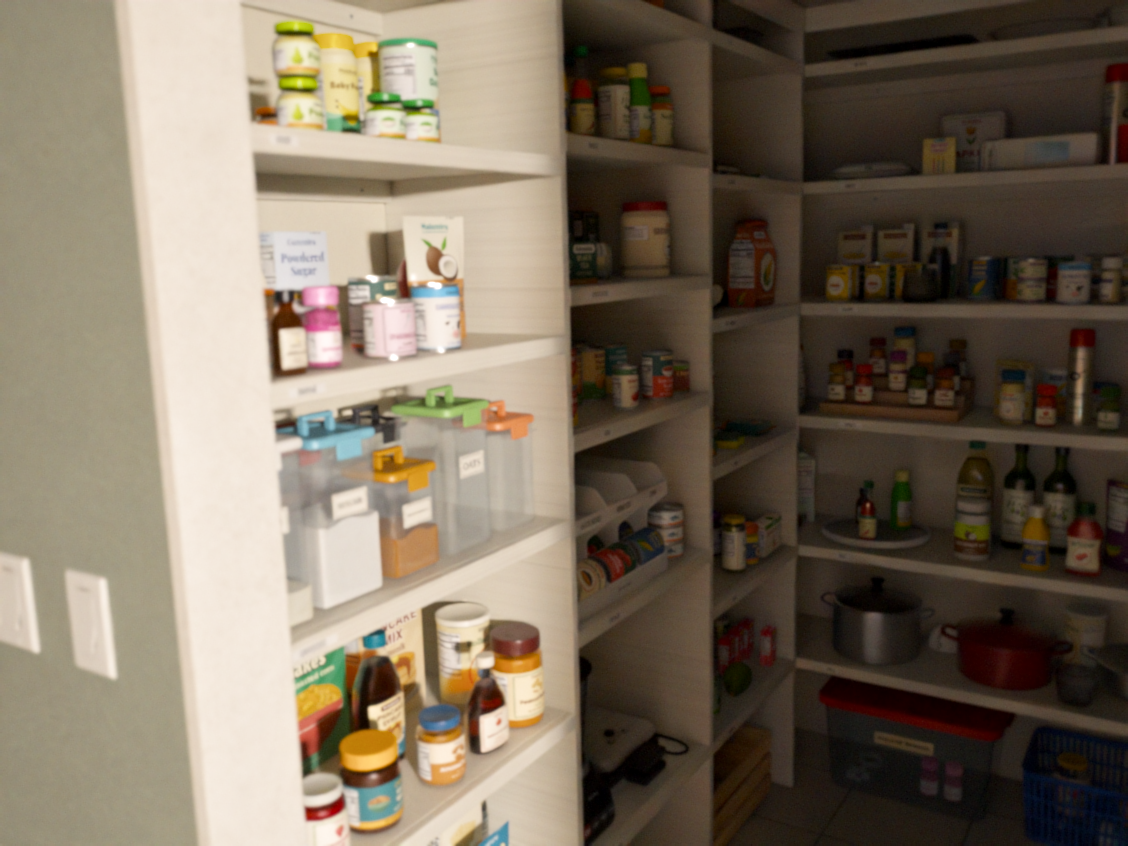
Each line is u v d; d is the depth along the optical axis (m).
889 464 3.036
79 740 1.157
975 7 2.398
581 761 2.041
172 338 0.967
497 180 1.768
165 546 1.008
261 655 1.089
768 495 2.864
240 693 1.069
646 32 2.085
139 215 0.946
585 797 2.016
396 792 1.503
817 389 3.118
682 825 2.505
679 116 2.205
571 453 1.792
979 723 2.743
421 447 1.965
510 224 1.769
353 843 1.476
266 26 1.654
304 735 1.667
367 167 1.579
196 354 0.992
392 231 1.916
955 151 2.522
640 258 2.118
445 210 1.840
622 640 2.512
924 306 2.570
